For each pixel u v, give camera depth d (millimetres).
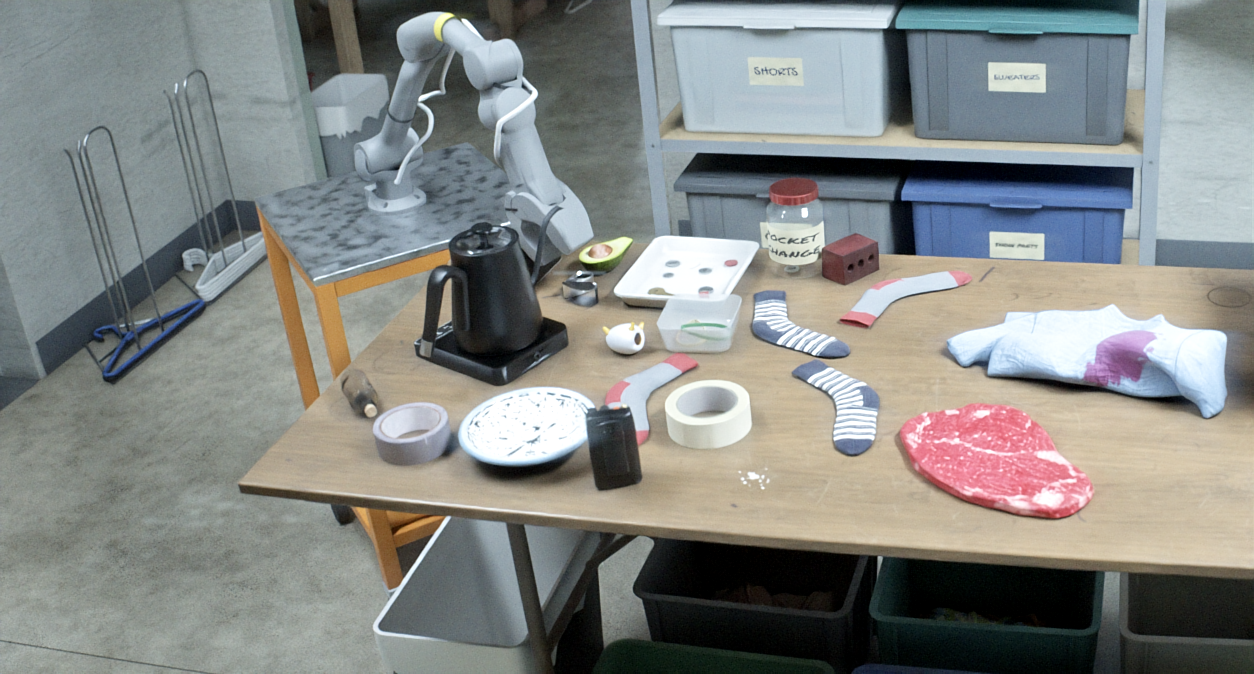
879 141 3445
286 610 2708
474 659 2107
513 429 1891
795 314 2193
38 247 3508
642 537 2924
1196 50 3678
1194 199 3849
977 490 1742
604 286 2291
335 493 1780
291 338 2776
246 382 3507
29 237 3474
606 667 2198
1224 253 3897
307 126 4245
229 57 4107
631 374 2041
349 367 2069
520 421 1906
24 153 3445
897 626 2293
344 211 2605
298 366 2803
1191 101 3737
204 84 4159
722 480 1800
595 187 4582
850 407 1930
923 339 2115
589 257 2314
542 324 2087
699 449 1864
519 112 2163
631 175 4663
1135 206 3883
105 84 3740
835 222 3564
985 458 1802
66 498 3046
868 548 1682
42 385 3499
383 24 6342
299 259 2424
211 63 4125
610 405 1950
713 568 2661
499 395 1993
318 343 3686
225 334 3737
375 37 6165
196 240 4171
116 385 3497
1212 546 1652
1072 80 3325
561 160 4798
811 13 3364
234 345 3681
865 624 2533
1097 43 3272
